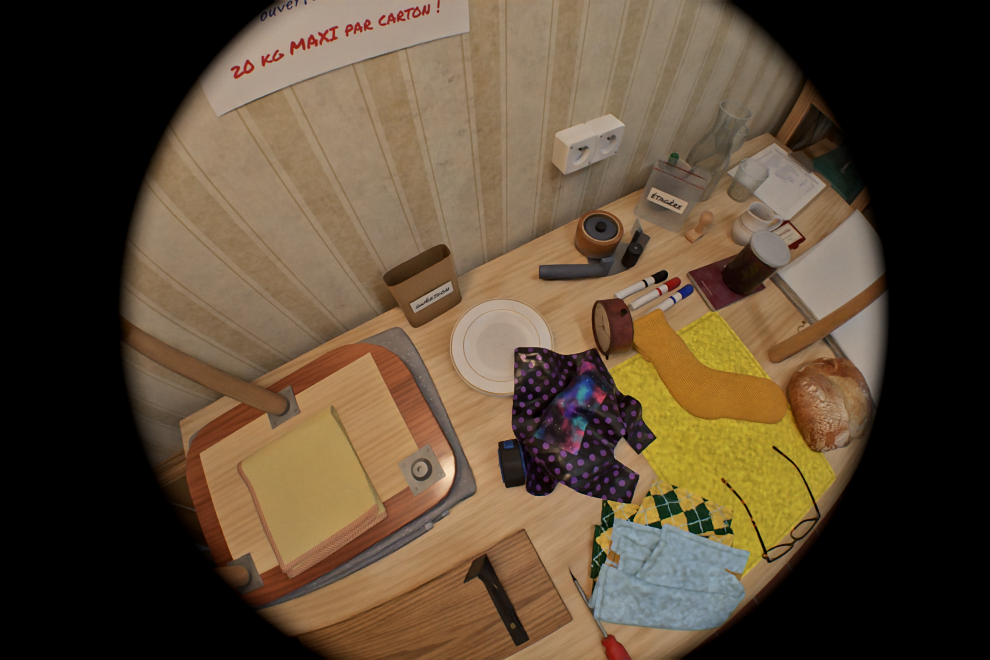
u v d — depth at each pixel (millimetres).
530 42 413
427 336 664
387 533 458
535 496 533
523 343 635
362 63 335
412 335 665
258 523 457
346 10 283
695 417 581
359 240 534
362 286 623
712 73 642
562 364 621
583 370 571
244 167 350
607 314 564
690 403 588
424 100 408
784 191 843
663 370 615
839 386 513
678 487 524
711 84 672
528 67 443
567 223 834
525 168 604
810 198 834
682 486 529
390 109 395
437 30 345
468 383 588
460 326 639
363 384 559
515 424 581
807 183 863
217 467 492
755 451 549
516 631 429
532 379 584
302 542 439
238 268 446
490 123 489
